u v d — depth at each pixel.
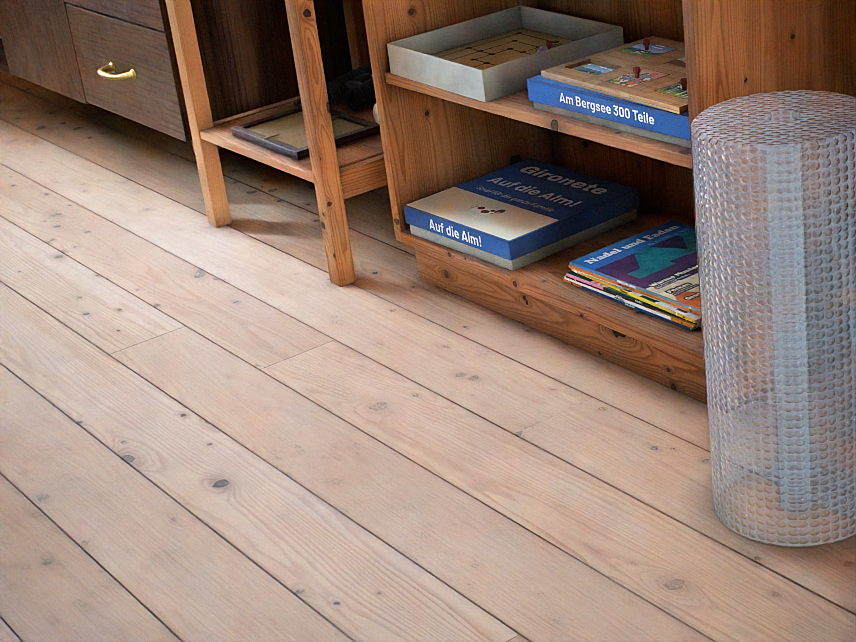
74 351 2.720
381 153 2.846
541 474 2.153
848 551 1.902
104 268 3.060
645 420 2.253
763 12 2.055
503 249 2.532
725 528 1.979
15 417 2.516
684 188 2.637
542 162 2.833
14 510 2.245
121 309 2.863
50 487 2.293
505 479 2.153
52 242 3.228
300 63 2.677
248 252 3.043
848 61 2.171
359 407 2.399
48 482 2.308
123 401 2.519
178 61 3.070
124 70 3.321
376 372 2.501
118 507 2.216
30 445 2.422
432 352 2.541
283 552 2.056
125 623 1.954
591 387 2.364
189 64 3.054
